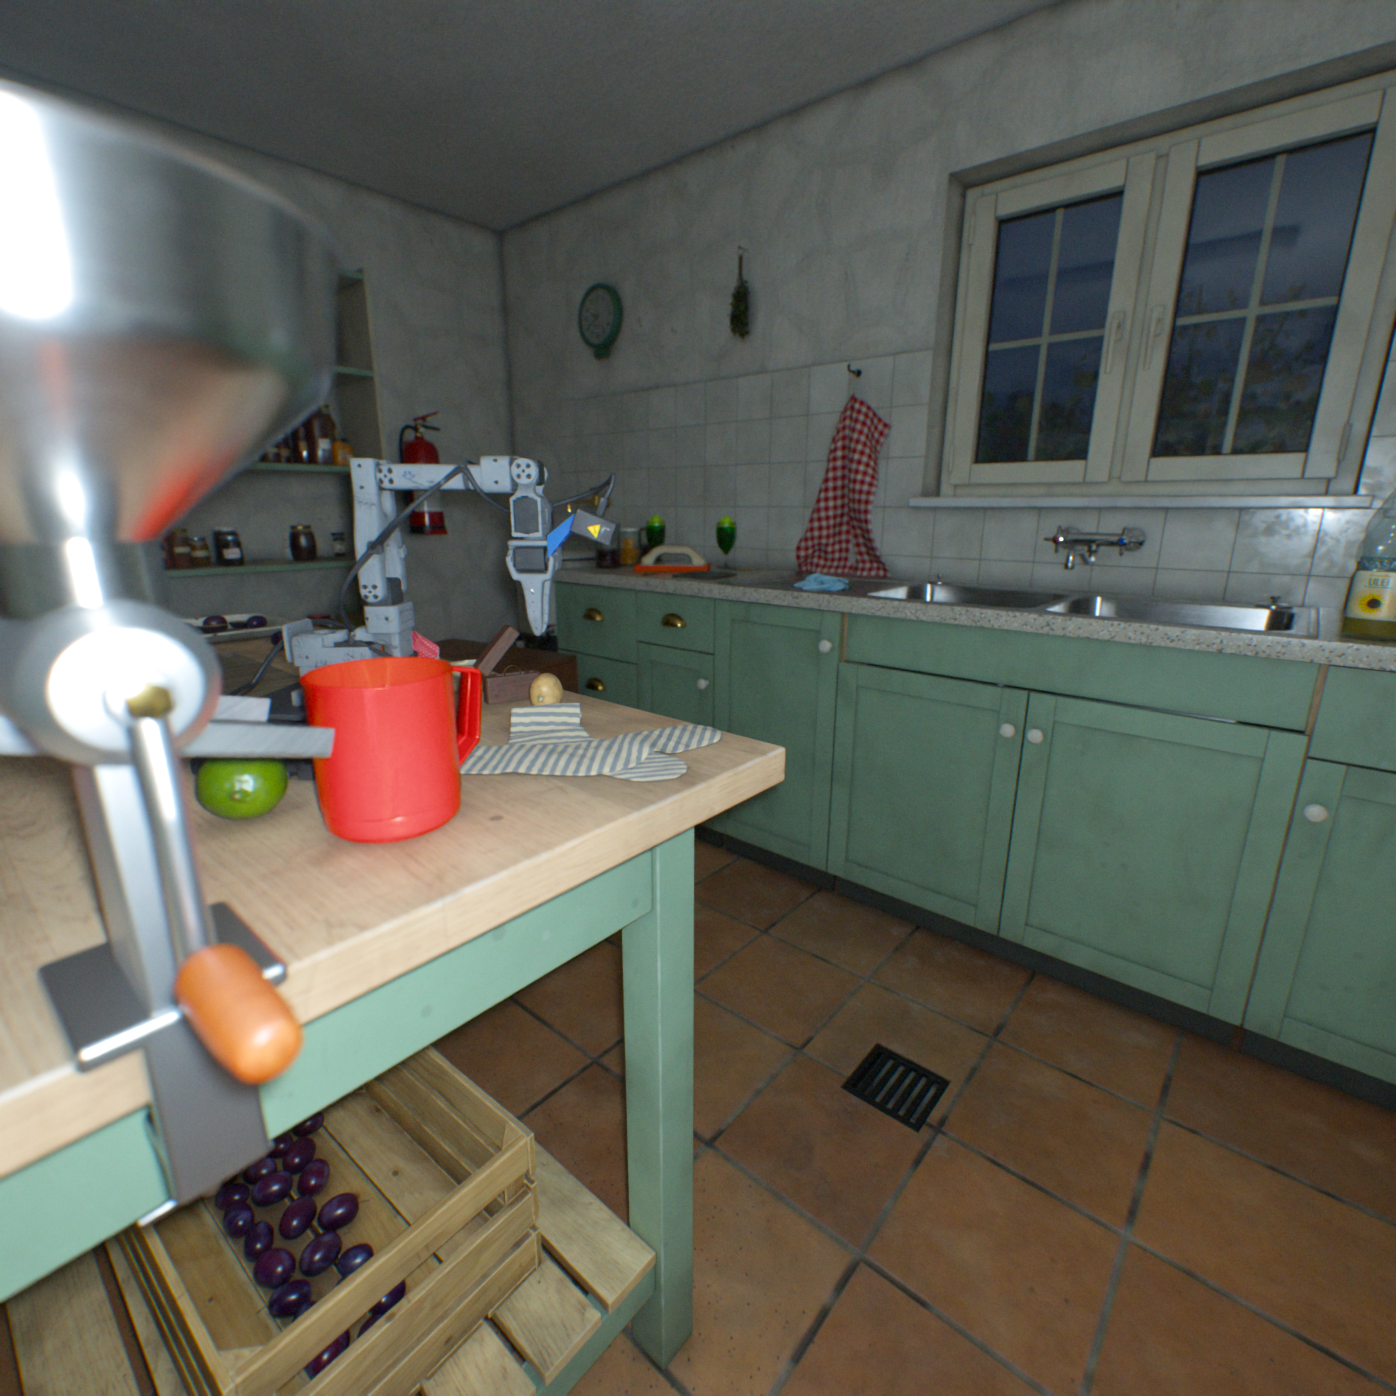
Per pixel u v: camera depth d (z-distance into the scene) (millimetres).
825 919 1946
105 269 222
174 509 309
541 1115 1318
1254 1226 1118
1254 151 1635
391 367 2949
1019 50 1808
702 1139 1269
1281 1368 934
